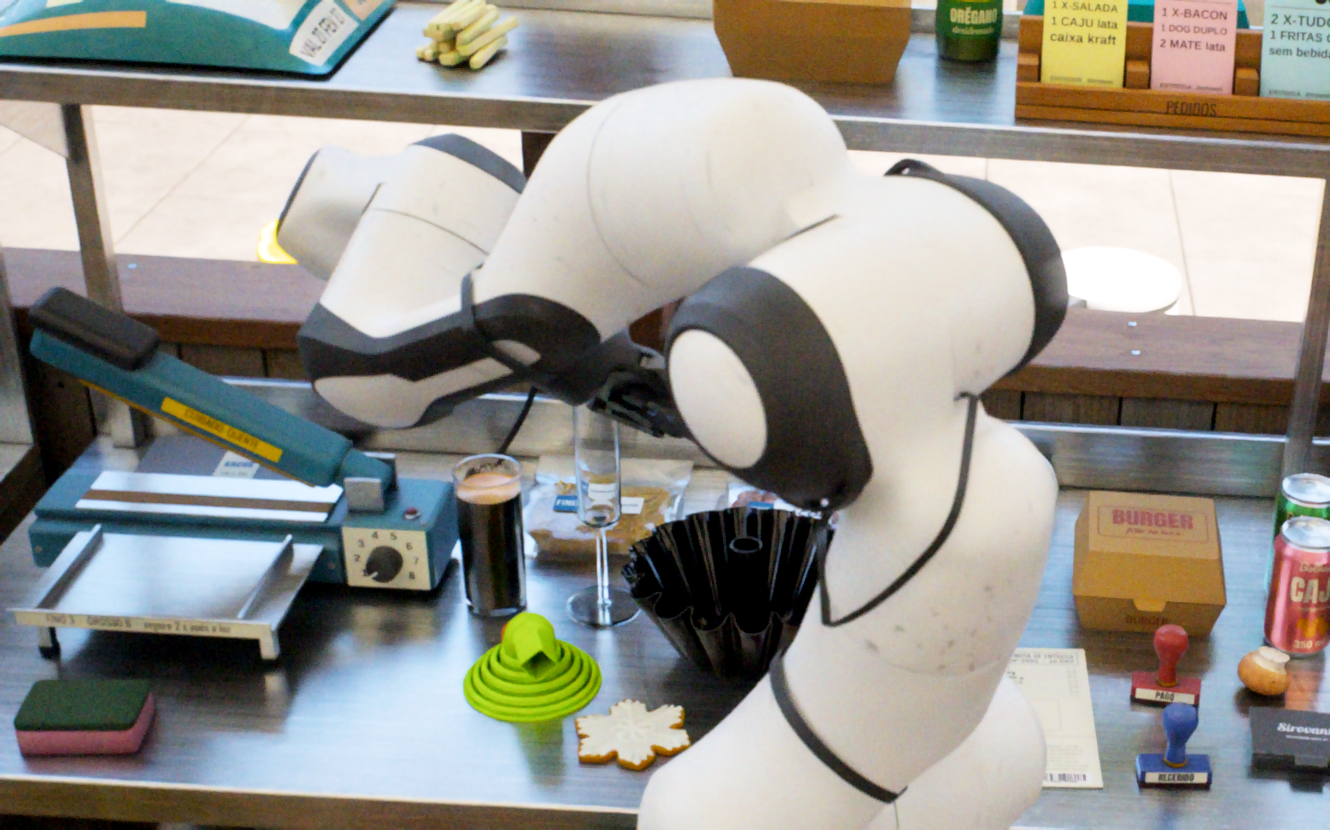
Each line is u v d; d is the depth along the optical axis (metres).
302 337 1.199
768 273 0.932
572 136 1.060
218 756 1.659
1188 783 1.714
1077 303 3.775
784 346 0.911
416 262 1.203
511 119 1.704
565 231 1.054
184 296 2.153
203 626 1.726
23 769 1.625
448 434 2.128
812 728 1.081
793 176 0.986
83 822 2.301
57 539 1.856
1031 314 1.013
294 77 1.702
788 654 1.110
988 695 1.075
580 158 1.041
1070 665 1.862
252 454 1.839
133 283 2.173
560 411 2.117
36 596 1.754
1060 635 1.911
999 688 1.221
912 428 0.967
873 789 1.088
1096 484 2.165
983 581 0.985
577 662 1.776
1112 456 2.150
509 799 1.638
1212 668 1.879
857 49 1.767
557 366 1.120
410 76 1.724
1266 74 1.745
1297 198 5.551
